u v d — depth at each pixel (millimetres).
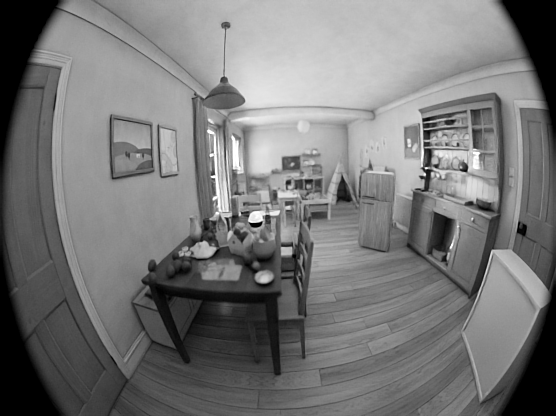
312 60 1869
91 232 662
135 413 432
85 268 568
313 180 5946
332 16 1043
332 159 6170
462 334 727
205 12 884
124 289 920
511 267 322
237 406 745
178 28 952
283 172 6275
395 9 726
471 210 1092
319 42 1472
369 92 2715
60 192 387
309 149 6085
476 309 645
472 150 1103
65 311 316
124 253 984
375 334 1180
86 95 488
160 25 814
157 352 1002
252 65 1943
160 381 768
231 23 1104
